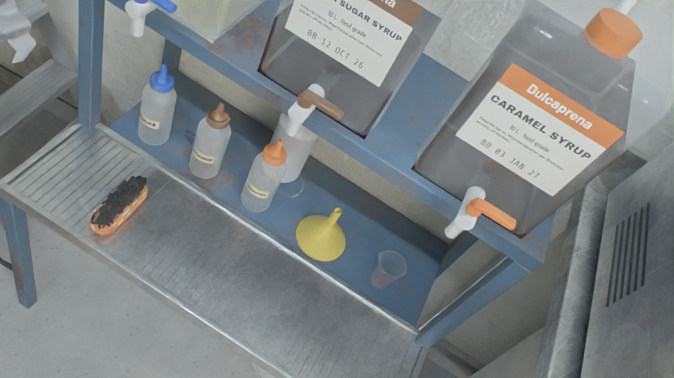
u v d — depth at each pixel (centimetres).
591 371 67.6
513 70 65.0
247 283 103.7
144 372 136.3
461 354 147.0
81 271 145.4
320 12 71.4
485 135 72.3
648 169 84.8
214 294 100.3
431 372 162.6
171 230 104.7
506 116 69.2
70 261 145.9
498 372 124.0
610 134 64.8
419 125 89.5
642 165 95.8
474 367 146.2
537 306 131.2
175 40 85.0
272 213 118.2
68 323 136.9
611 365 64.7
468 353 154.8
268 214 117.7
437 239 129.5
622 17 63.1
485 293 90.5
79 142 108.9
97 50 96.7
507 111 68.7
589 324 74.3
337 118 74.4
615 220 84.8
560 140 68.0
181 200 109.0
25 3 120.7
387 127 86.6
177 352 141.6
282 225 117.3
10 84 170.3
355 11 69.2
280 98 83.1
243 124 130.0
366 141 83.2
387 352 105.2
